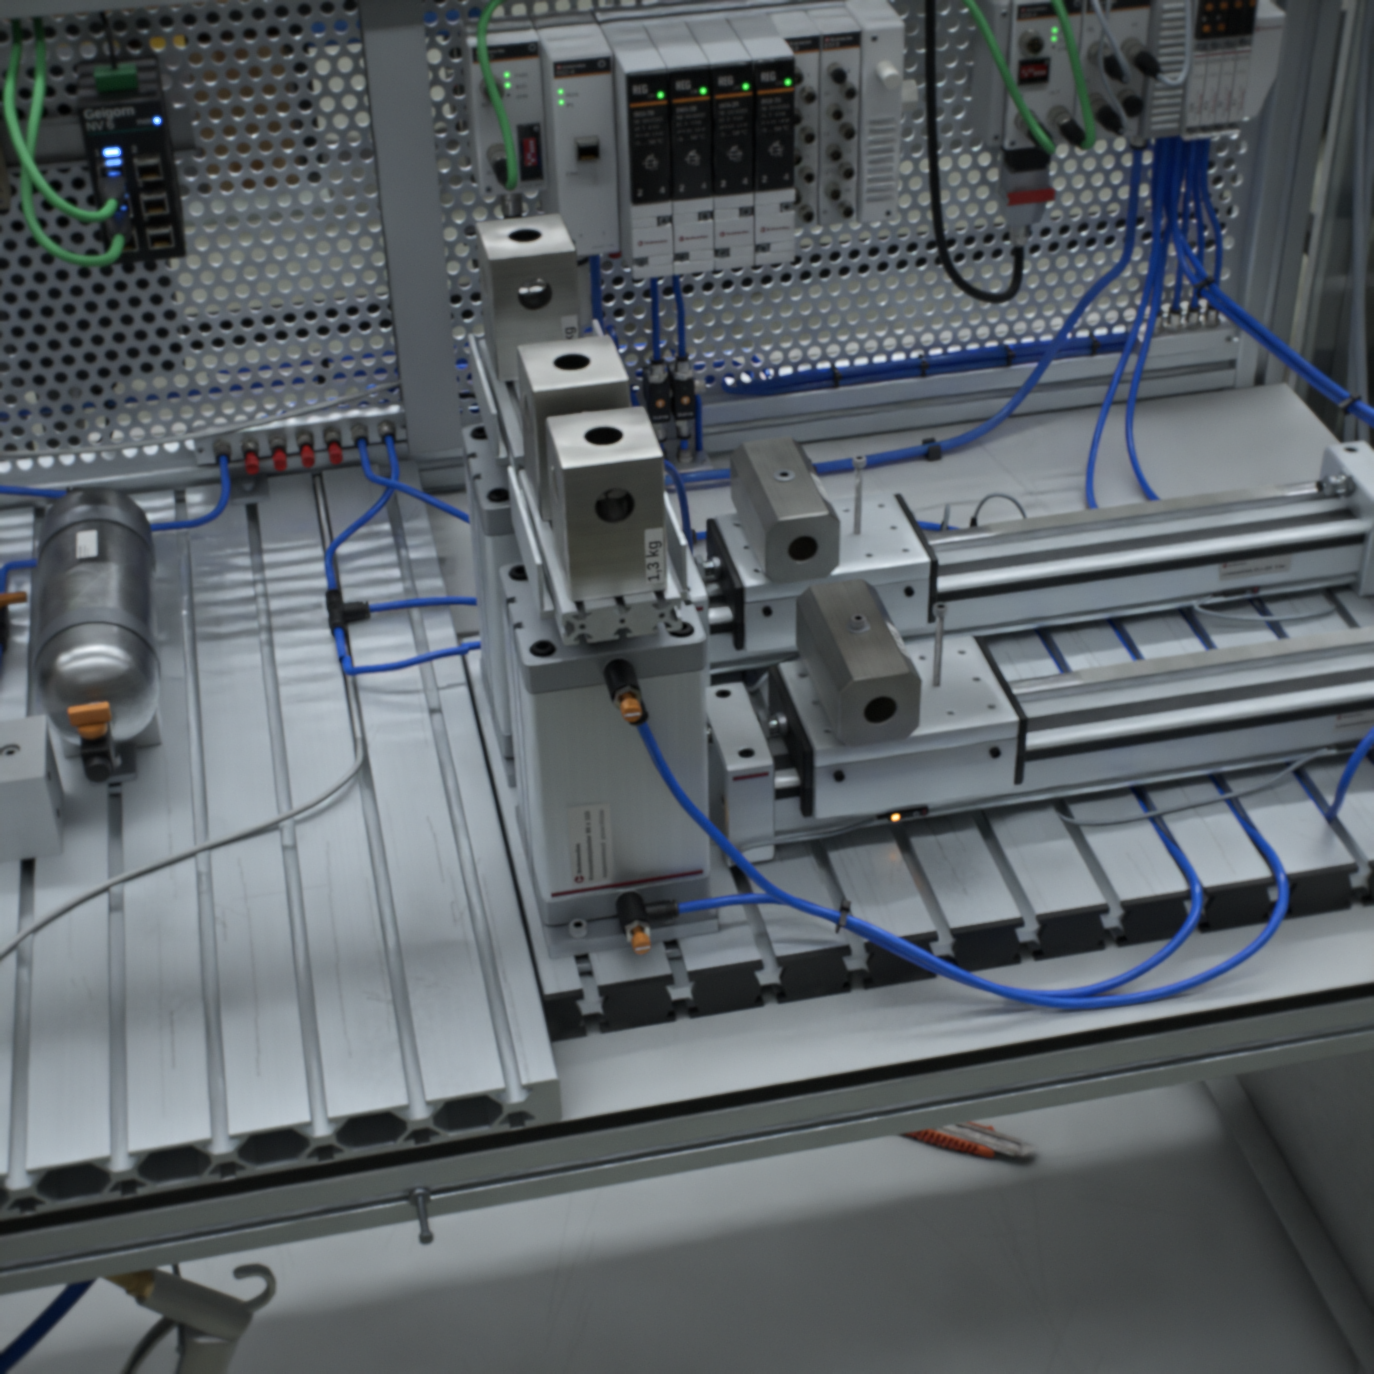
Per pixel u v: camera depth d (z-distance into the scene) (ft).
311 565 5.149
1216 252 5.673
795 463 4.645
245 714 4.692
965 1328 6.321
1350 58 6.770
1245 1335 6.285
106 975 4.063
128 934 4.151
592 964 4.061
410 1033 3.985
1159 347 5.756
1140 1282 6.439
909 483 5.590
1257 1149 6.690
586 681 3.792
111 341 5.250
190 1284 4.199
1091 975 4.162
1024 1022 4.067
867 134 5.043
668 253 4.954
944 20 5.230
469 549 5.386
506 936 4.125
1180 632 4.864
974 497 5.530
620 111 4.831
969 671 4.314
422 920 4.165
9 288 5.124
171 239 4.833
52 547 4.707
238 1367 6.266
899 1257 6.527
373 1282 6.493
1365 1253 6.194
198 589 5.078
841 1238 6.587
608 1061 4.009
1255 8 5.133
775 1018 4.088
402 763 4.547
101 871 4.296
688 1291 6.444
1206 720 4.343
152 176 4.729
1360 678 4.431
